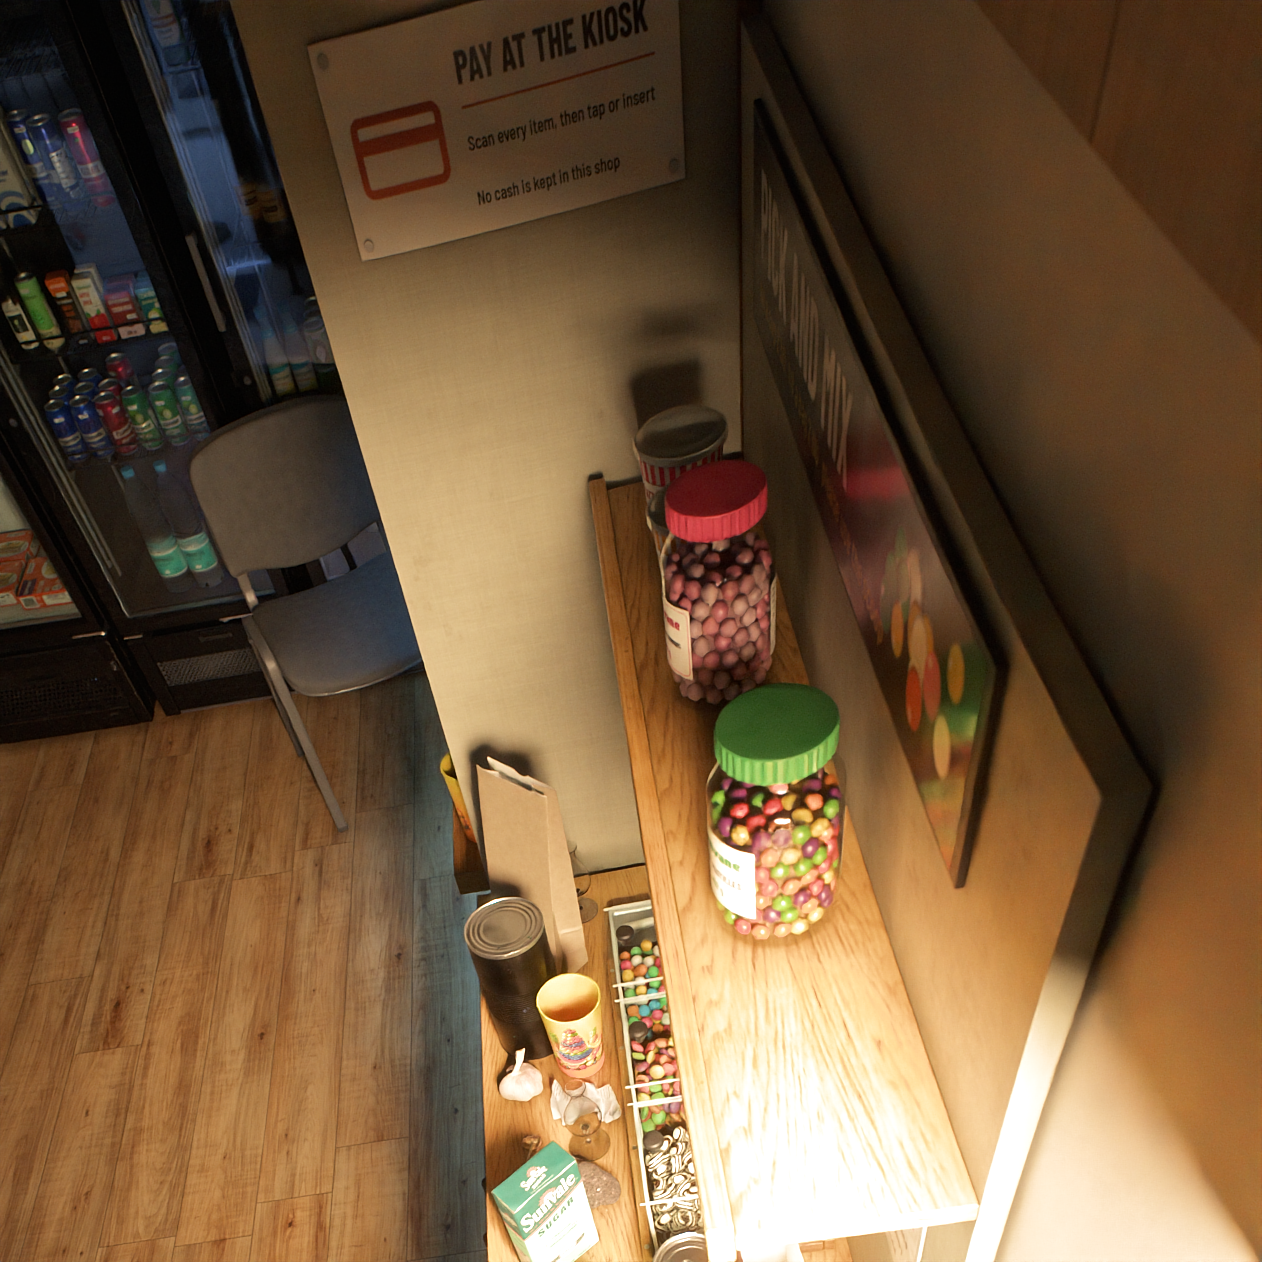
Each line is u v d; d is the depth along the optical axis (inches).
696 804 36.62
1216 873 15.87
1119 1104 20.06
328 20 38.67
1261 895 14.89
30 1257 101.14
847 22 29.62
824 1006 30.86
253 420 115.69
